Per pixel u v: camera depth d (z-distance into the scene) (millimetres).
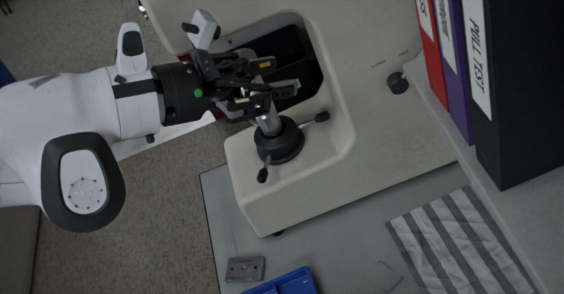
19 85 617
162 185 2645
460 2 457
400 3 858
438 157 1134
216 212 1299
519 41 438
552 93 490
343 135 1070
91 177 619
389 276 1069
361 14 856
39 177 618
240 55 985
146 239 2469
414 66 722
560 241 524
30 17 4149
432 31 580
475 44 463
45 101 609
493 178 577
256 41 2479
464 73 541
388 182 1153
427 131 1072
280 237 1201
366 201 1189
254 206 1109
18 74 3692
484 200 587
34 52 3807
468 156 613
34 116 604
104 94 632
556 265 511
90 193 621
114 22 3723
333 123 1110
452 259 1048
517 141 523
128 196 2670
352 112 993
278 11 821
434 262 1055
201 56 672
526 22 426
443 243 1075
